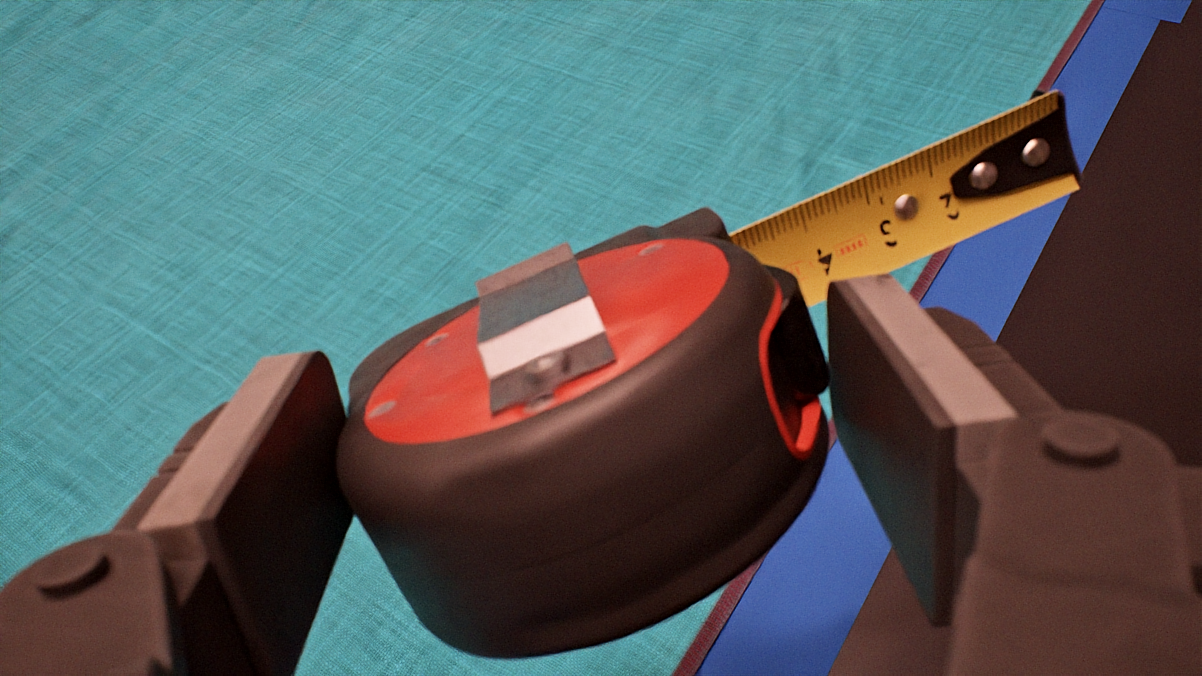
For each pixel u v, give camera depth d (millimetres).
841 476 263
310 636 247
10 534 279
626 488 86
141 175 389
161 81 435
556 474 85
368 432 101
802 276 136
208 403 304
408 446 93
